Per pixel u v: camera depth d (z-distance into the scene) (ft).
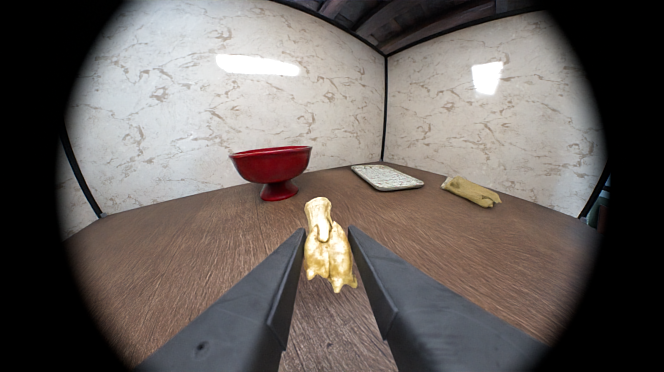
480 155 1.417
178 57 0.618
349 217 0.930
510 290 0.208
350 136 2.557
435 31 1.500
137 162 0.677
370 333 0.260
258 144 1.630
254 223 0.826
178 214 0.795
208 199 1.144
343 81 2.018
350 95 2.213
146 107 0.597
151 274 0.265
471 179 1.620
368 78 2.300
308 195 1.308
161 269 0.314
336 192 1.379
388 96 2.716
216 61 0.907
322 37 1.471
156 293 0.210
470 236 0.582
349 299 0.382
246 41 0.985
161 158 0.880
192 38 0.608
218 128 1.242
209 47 0.778
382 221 0.864
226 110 1.225
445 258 0.488
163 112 0.752
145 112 0.606
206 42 0.728
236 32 0.860
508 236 0.469
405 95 2.337
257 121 1.513
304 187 1.527
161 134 0.812
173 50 0.544
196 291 0.303
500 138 1.082
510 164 1.019
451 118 1.695
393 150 3.057
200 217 0.811
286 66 1.421
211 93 1.036
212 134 1.219
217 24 0.684
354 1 1.323
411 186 1.382
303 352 0.209
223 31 0.770
